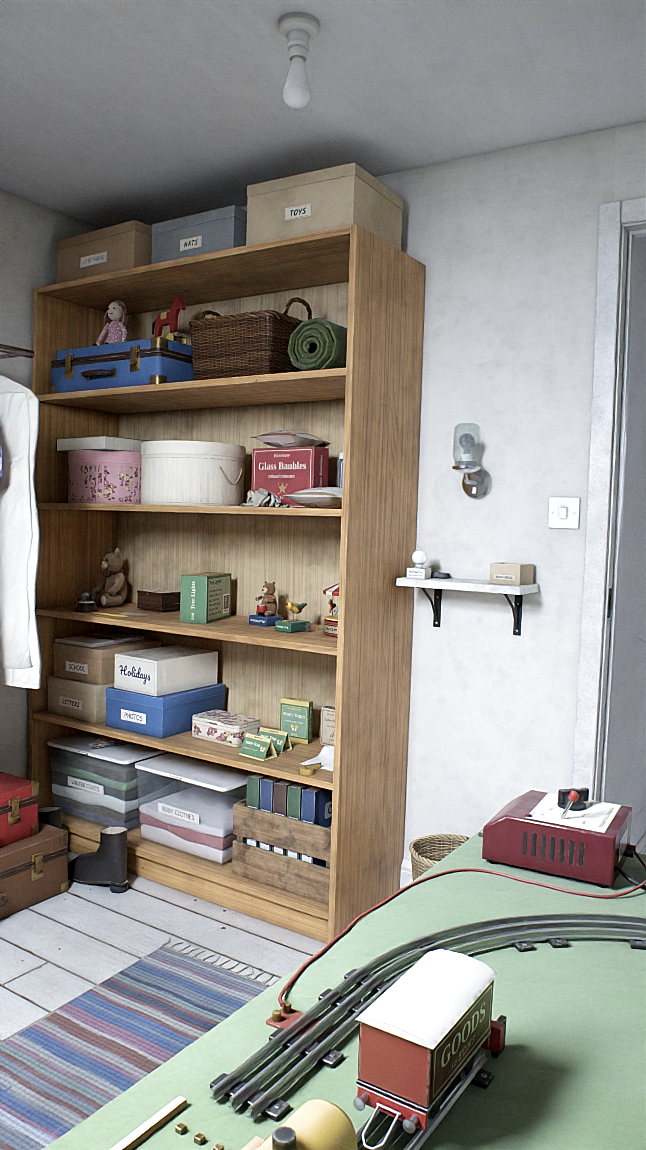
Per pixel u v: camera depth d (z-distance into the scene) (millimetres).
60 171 2593
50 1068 1736
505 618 2411
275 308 2792
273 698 2860
